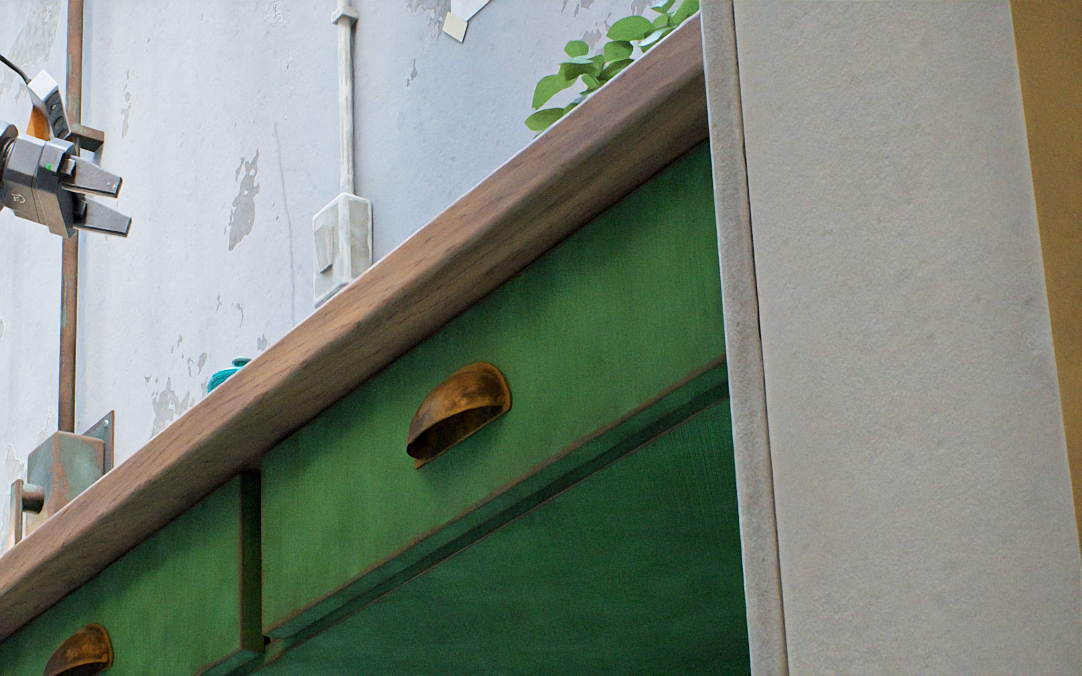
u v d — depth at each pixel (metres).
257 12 2.788
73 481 2.893
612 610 1.546
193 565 1.669
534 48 2.273
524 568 1.461
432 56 2.432
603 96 1.262
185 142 2.896
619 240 1.303
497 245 1.358
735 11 0.992
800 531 0.905
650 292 1.272
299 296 2.588
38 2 3.385
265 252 2.672
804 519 0.905
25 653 1.889
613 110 1.252
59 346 3.120
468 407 1.367
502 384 1.373
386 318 1.436
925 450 0.856
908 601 0.851
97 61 3.169
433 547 1.436
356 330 1.449
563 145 1.286
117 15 3.137
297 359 1.499
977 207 0.854
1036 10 0.866
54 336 3.140
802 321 0.924
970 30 0.872
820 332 0.914
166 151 2.938
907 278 0.878
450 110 2.384
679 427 1.272
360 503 1.490
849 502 0.885
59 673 1.768
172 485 1.658
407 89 2.464
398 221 2.435
